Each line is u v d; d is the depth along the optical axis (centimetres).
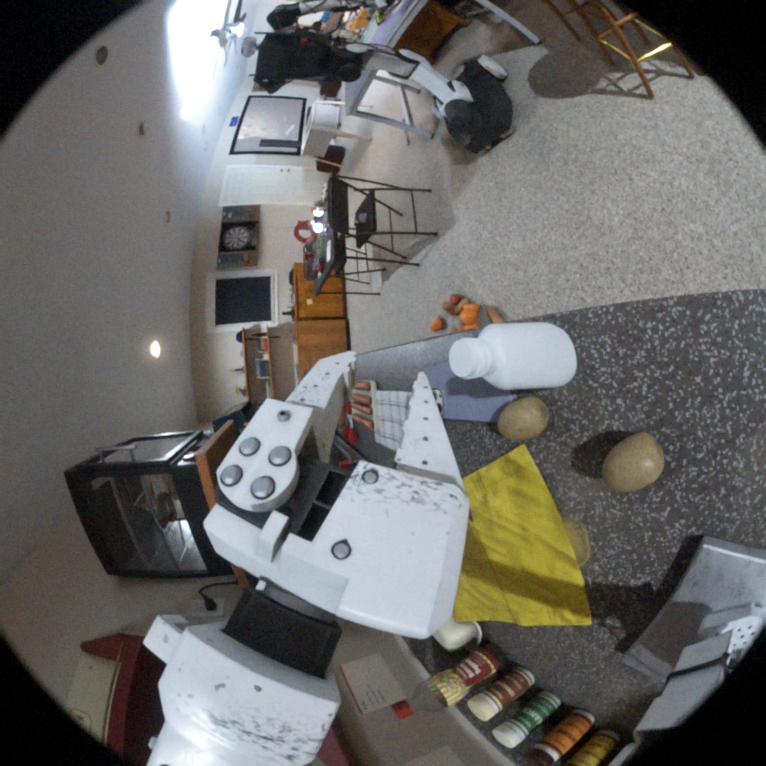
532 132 71.5
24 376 35.8
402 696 22.6
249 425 6.8
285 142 275.2
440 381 35.6
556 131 60.4
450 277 158.1
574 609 15.3
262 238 342.6
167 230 191.7
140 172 101.3
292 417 7.2
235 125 281.5
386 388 56.0
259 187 330.0
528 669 17.9
